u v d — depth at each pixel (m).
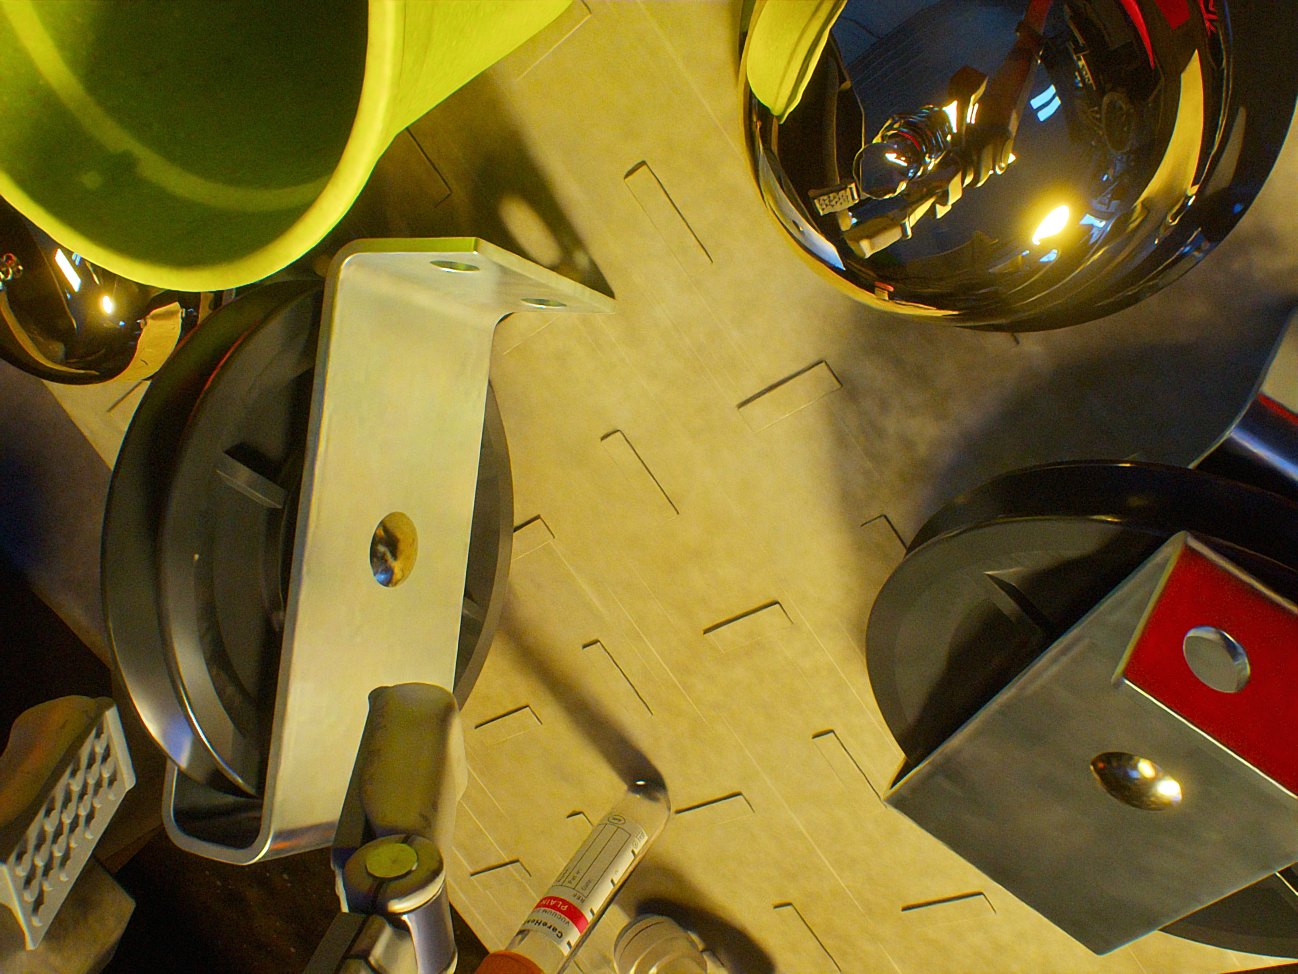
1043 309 0.199
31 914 0.169
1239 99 0.184
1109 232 0.174
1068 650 0.201
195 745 0.232
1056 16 0.161
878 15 0.168
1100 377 0.224
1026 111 0.165
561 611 0.310
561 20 0.238
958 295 0.183
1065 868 0.238
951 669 0.235
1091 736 0.211
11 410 0.534
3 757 0.183
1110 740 0.209
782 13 0.178
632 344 0.265
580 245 0.260
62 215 0.197
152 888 1.563
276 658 0.239
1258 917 0.229
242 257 0.183
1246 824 0.204
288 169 0.206
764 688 0.292
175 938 1.598
